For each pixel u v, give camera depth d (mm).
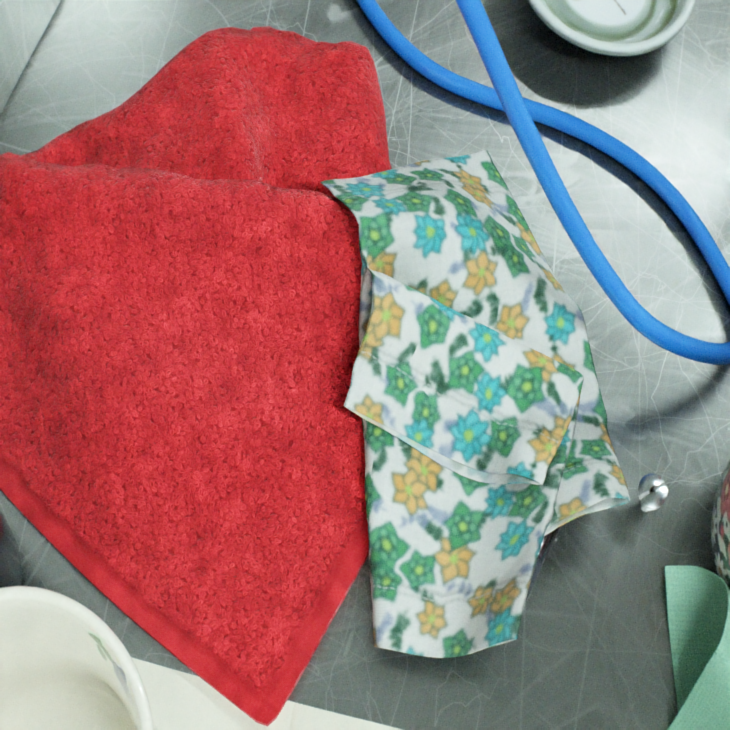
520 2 626
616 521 521
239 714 488
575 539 518
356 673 495
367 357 516
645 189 584
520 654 499
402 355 520
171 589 503
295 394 531
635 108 602
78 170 537
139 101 566
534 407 526
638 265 568
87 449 516
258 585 505
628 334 554
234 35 574
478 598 490
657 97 605
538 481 506
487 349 529
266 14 621
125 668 393
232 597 503
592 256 479
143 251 531
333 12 622
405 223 524
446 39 616
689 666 495
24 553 512
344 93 571
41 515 514
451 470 522
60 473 518
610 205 580
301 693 492
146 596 502
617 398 542
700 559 514
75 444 518
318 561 509
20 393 531
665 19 608
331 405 531
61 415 521
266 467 522
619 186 584
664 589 509
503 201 574
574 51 615
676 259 569
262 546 511
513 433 523
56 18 621
